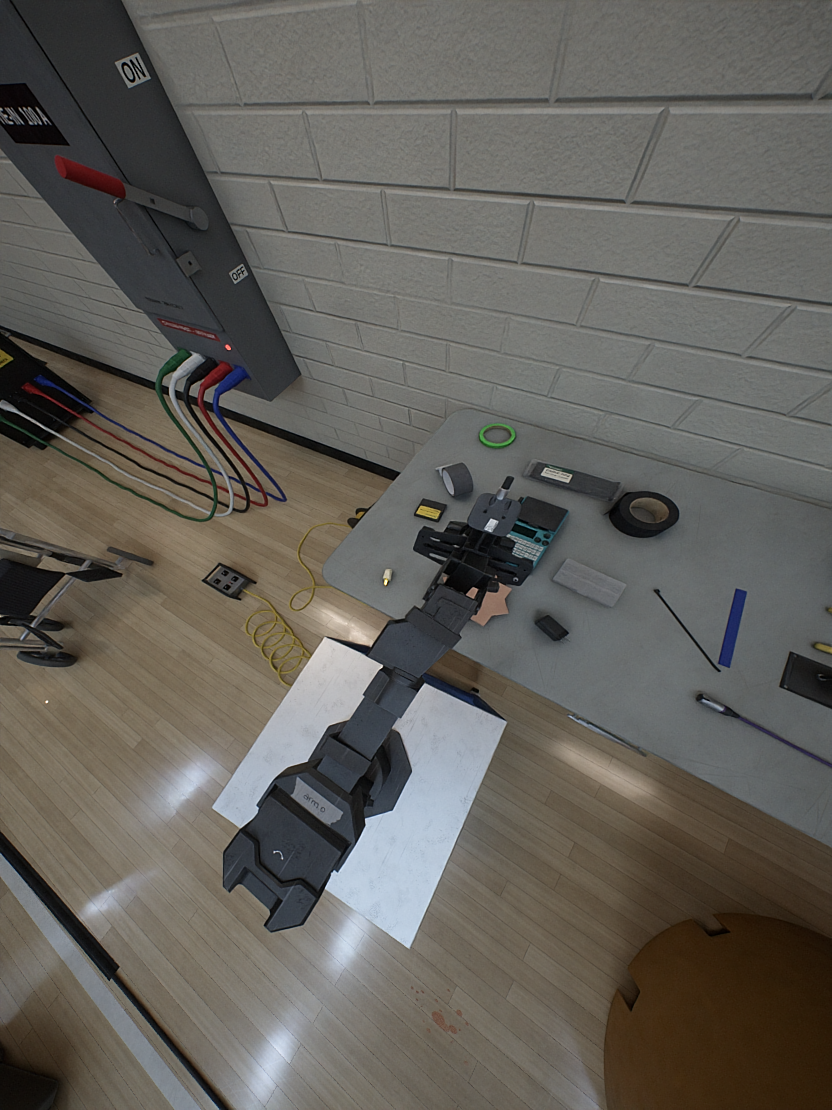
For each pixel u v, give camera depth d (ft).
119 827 4.175
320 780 1.042
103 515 6.432
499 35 1.432
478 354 2.872
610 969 3.190
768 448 2.410
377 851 2.080
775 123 1.310
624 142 1.523
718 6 1.170
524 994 3.187
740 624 2.204
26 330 8.744
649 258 1.825
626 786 3.759
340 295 3.016
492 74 1.531
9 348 6.388
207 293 3.055
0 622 4.696
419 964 3.355
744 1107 2.091
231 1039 3.289
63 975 3.641
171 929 3.698
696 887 3.355
